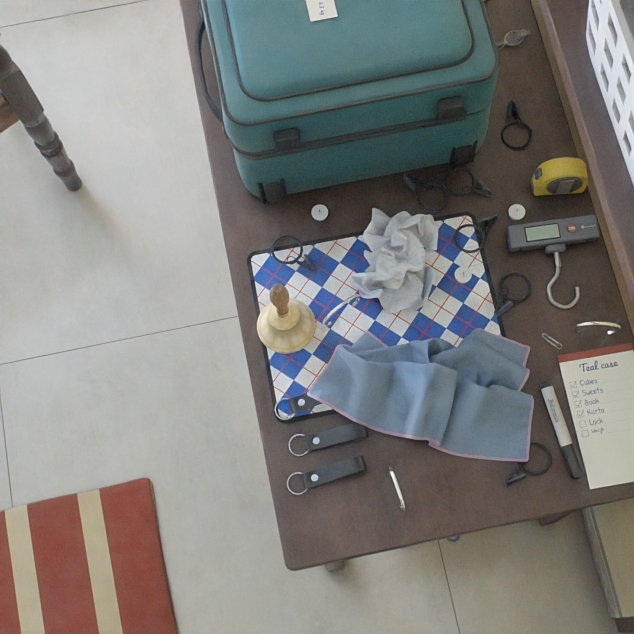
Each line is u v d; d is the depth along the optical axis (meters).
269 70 1.265
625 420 1.369
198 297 2.193
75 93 2.343
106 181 2.276
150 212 2.253
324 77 1.263
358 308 1.421
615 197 0.776
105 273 2.212
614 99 0.772
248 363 1.404
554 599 2.001
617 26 0.697
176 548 2.038
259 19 1.288
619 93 0.752
